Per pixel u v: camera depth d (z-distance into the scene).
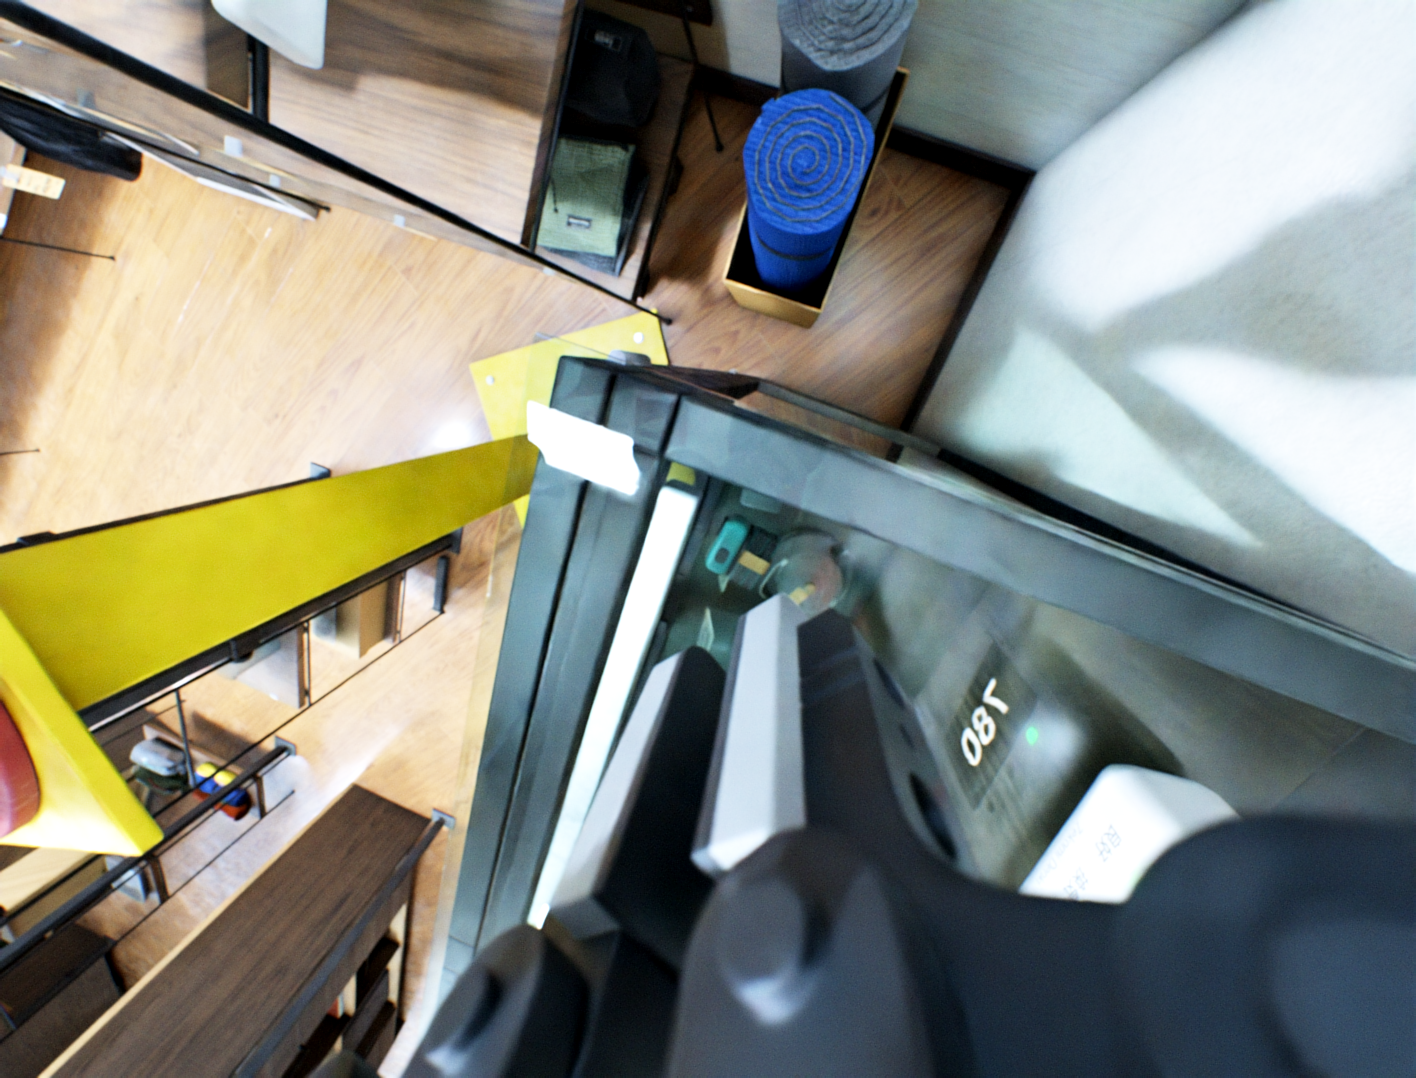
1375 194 0.241
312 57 0.176
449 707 1.493
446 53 0.381
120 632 0.275
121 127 0.843
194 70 0.181
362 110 0.407
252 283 1.144
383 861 1.535
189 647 0.307
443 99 0.393
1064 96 0.572
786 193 0.460
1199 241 0.354
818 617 0.056
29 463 1.525
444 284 1.054
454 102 0.392
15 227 1.227
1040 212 0.673
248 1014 1.129
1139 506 0.325
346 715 1.611
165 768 1.580
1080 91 0.555
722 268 0.939
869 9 0.401
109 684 0.267
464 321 1.074
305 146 0.222
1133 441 0.352
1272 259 0.289
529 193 0.406
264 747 1.778
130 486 1.461
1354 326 0.231
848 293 0.911
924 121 0.723
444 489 0.570
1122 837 0.128
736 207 0.899
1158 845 0.118
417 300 1.078
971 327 0.788
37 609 0.245
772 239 0.523
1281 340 0.266
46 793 0.222
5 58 0.454
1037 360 0.536
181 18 0.175
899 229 0.860
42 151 0.865
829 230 0.468
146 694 0.623
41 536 0.772
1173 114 0.441
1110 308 0.436
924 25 0.544
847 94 0.461
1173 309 0.357
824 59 0.419
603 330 1.011
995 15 0.497
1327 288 0.250
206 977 1.160
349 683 1.553
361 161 0.422
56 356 1.347
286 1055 1.259
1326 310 0.247
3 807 0.216
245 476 1.351
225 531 0.339
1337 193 0.262
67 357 1.340
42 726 0.202
